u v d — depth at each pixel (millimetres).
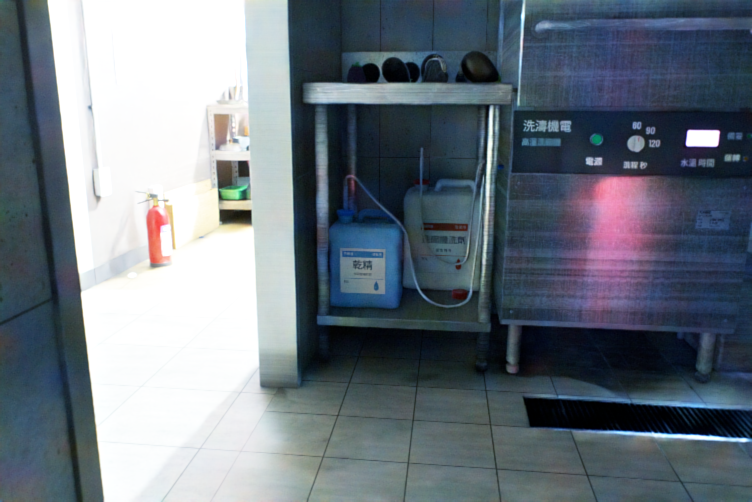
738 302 1743
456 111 2391
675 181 1687
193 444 1499
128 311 2457
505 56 2077
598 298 1786
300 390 1784
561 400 1739
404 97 1720
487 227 1809
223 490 1321
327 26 2098
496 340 2169
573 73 1637
